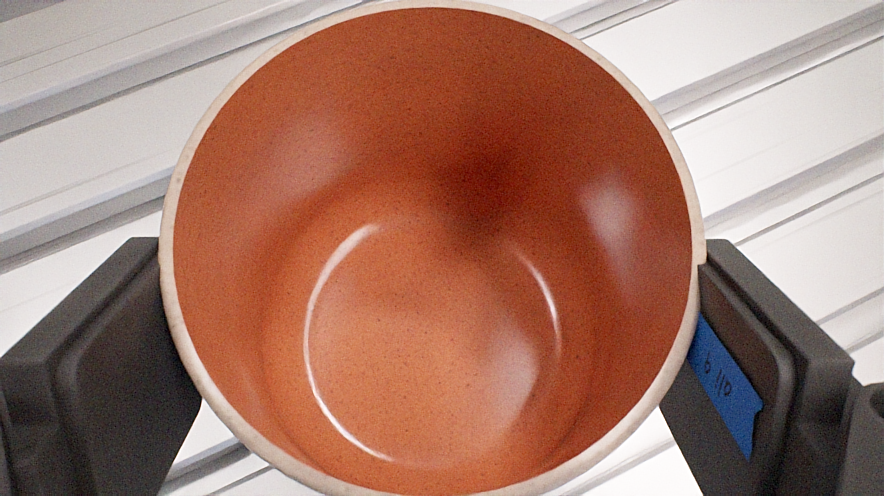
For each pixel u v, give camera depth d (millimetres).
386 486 166
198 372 98
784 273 191
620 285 149
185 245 110
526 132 150
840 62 212
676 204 113
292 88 125
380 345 180
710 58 211
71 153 195
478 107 148
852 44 229
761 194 199
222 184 123
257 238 152
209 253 124
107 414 87
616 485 173
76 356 80
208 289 123
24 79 202
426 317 183
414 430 174
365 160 168
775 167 201
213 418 174
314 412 174
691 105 220
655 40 212
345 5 224
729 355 93
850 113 207
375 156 168
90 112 199
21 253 198
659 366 103
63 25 207
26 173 193
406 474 170
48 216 190
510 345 181
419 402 176
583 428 141
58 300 182
